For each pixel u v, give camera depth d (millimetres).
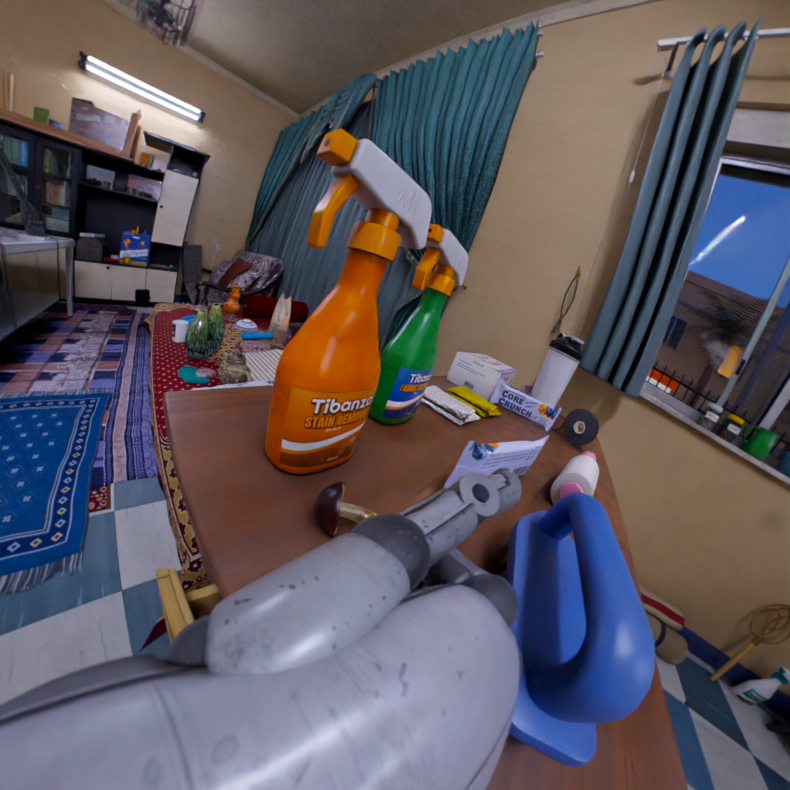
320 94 1968
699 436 659
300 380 151
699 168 483
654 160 535
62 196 1153
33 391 662
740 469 540
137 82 1148
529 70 766
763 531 459
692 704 368
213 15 947
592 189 842
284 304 1480
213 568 94
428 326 280
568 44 687
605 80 647
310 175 2171
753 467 507
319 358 152
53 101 837
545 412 500
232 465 162
